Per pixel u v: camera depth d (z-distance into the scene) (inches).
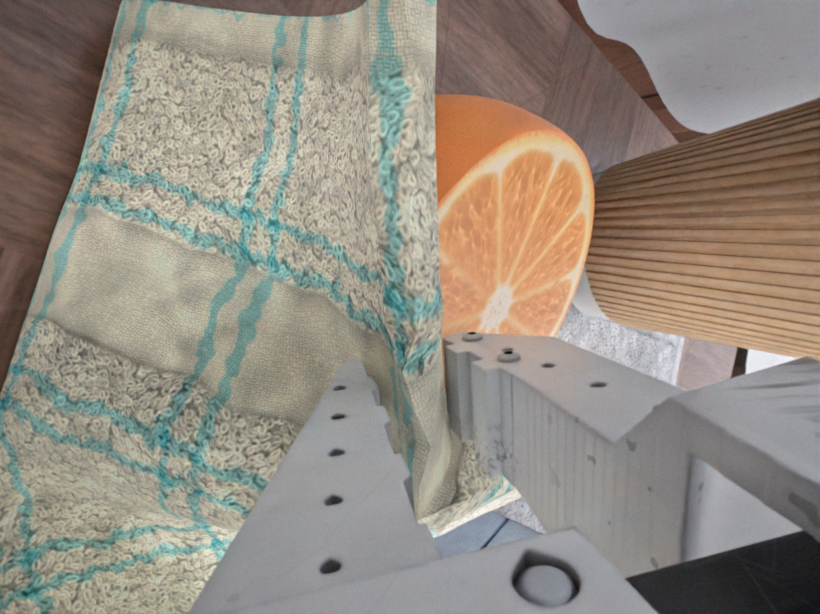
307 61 4.51
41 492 5.60
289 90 4.67
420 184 3.19
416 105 2.99
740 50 11.67
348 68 3.99
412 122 3.01
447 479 3.93
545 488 3.26
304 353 4.52
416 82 2.97
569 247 7.09
